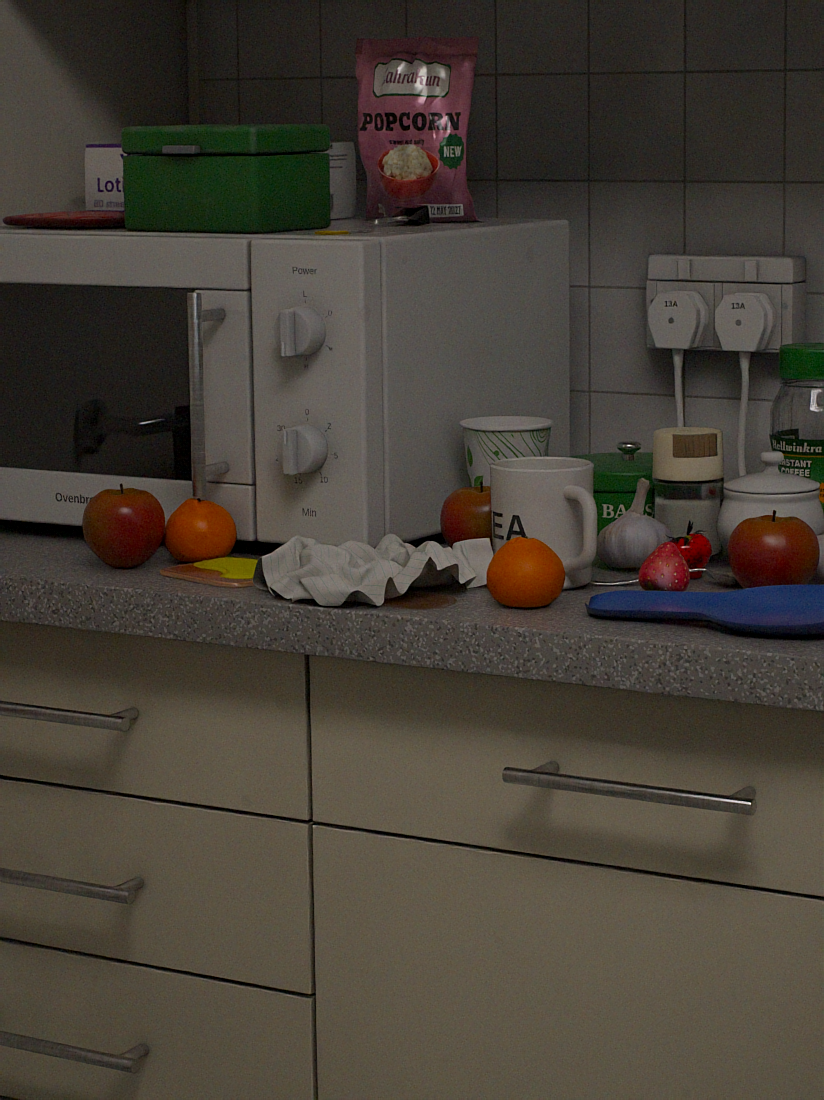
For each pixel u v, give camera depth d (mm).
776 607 2036
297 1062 2243
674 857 2035
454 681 2112
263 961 2246
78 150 2718
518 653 2032
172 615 2192
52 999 2370
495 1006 2136
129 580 2248
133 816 2294
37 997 2378
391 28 2717
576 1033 2101
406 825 2154
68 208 2712
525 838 2099
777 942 2001
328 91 2766
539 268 2498
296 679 2188
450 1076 2167
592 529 2134
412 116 2486
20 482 2465
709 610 2034
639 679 1983
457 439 2396
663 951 2051
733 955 2022
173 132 2375
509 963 2123
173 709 2256
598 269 2638
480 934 2133
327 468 2293
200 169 2364
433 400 2356
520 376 2483
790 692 1923
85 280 2394
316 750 2188
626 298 2628
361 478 2277
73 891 2282
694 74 2558
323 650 2122
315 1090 2243
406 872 2161
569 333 2557
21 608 2272
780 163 2526
